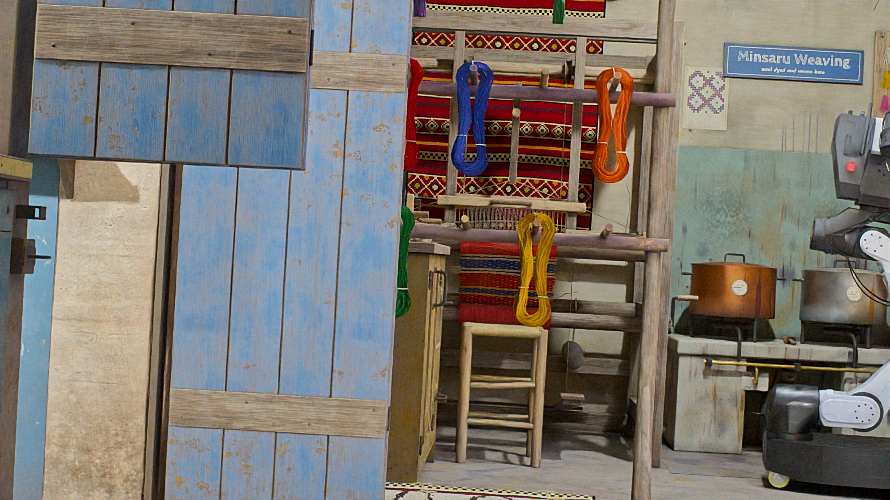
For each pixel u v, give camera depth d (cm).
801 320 633.3
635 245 409.3
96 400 362.8
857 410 516.7
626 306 642.9
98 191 362.9
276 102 247.4
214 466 362.0
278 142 247.4
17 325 256.5
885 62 663.4
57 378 363.0
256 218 362.1
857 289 613.3
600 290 670.4
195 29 247.2
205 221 362.3
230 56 247.2
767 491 511.5
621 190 670.2
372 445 361.5
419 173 669.2
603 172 401.3
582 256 561.8
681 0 669.5
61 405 363.1
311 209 362.0
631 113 670.2
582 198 666.9
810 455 509.4
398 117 361.7
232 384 362.0
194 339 362.2
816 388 525.7
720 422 611.0
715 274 620.3
